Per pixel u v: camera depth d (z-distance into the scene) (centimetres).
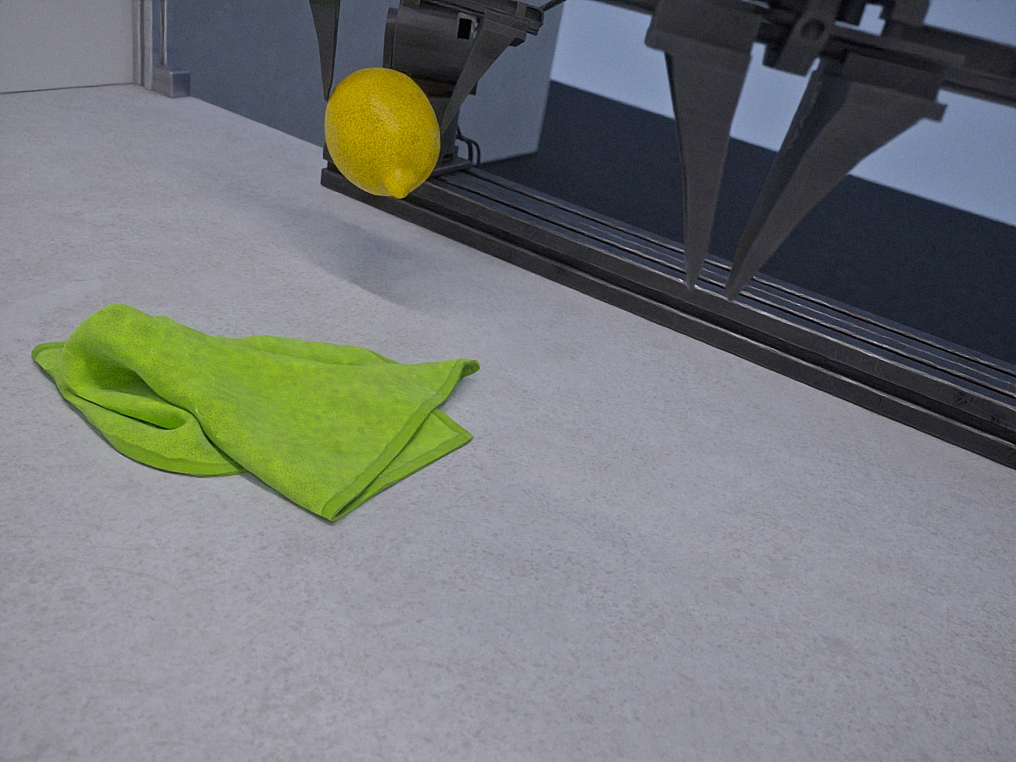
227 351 52.3
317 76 330.8
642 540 49.1
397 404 53.7
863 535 53.2
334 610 40.8
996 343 351.2
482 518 48.3
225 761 33.5
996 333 360.5
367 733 35.5
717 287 71.7
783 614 45.9
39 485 44.5
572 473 53.4
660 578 46.6
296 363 54.5
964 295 393.7
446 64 77.8
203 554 42.3
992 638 47.2
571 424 58.1
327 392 53.4
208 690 36.0
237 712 35.3
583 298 75.8
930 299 381.7
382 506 47.7
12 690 34.5
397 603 41.8
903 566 51.3
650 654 41.9
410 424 52.9
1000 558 53.7
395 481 49.4
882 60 28.4
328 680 37.4
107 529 42.7
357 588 42.2
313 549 43.9
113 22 101.8
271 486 46.9
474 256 79.6
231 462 48.1
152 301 62.3
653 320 74.0
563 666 40.3
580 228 78.0
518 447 54.7
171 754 33.3
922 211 504.8
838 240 431.1
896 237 452.2
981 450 63.9
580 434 57.3
